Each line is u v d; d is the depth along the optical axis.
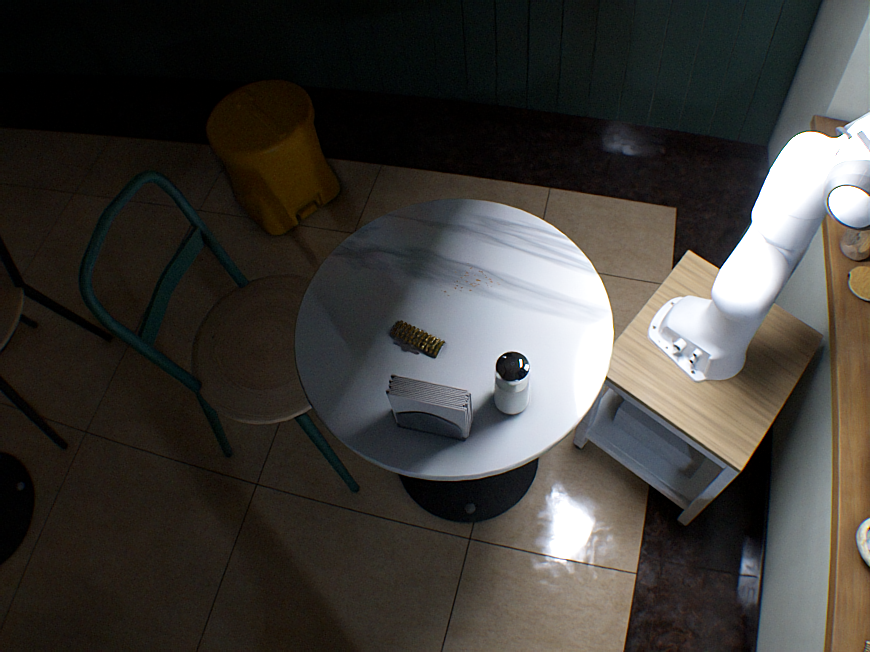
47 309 2.266
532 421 1.137
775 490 1.596
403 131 2.553
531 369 1.188
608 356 1.187
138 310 2.223
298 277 1.665
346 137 2.564
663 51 2.067
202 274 2.278
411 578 1.694
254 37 2.467
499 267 1.308
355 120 2.611
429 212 1.396
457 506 1.767
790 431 1.579
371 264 1.339
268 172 2.102
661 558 1.658
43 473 1.929
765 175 2.209
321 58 2.484
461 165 2.432
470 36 2.231
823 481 1.303
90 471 1.922
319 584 1.704
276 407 1.480
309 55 2.485
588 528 1.720
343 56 2.450
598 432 1.704
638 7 1.957
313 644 1.621
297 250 2.293
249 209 2.308
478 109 2.515
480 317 1.253
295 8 2.303
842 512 1.127
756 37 1.914
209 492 1.862
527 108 2.443
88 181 2.593
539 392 1.164
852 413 1.225
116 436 1.979
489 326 1.242
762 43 1.925
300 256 2.278
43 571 1.762
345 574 1.713
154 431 1.978
